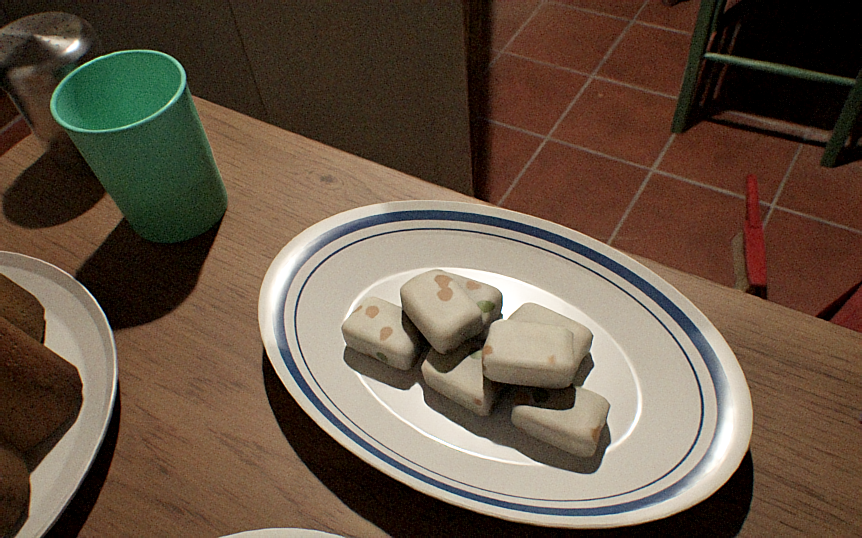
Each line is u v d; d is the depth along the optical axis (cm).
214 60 98.0
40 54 47.2
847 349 40.3
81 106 45.4
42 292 45.8
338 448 39.0
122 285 47.0
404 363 39.9
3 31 49.2
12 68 46.8
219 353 43.3
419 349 40.3
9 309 41.3
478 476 36.1
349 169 52.0
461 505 33.8
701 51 159.5
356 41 95.0
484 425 38.4
